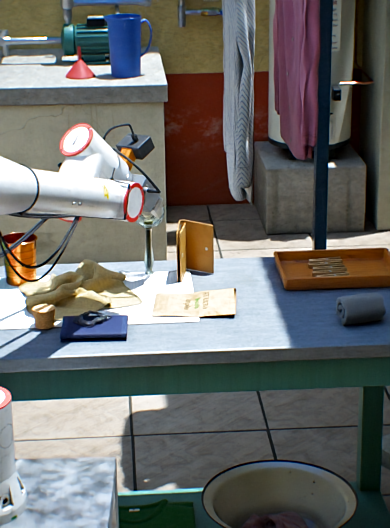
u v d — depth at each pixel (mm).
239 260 2951
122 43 5046
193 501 3072
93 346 2499
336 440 3826
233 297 2671
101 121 5038
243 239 5557
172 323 2603
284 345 2494
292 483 3016
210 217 5858
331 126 5466
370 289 2770
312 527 2952
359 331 2555
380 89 5473
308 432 3875
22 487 2314
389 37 5361
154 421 3952
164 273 2871
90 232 5188
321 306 2681
